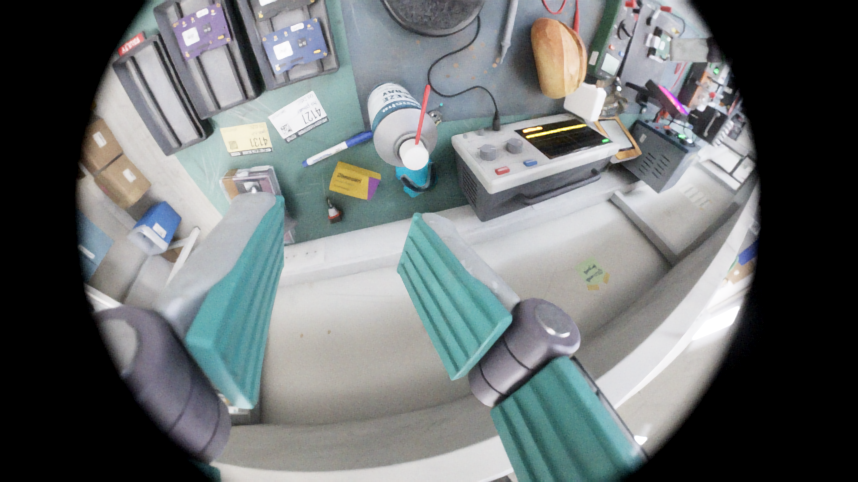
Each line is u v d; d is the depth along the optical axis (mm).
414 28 216
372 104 242
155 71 153
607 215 528
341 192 386
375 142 199
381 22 227
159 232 832
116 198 618
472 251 55
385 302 417
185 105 203
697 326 131
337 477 62
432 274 54
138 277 810
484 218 355
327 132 321
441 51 272
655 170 441
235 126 261
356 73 269
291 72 238
